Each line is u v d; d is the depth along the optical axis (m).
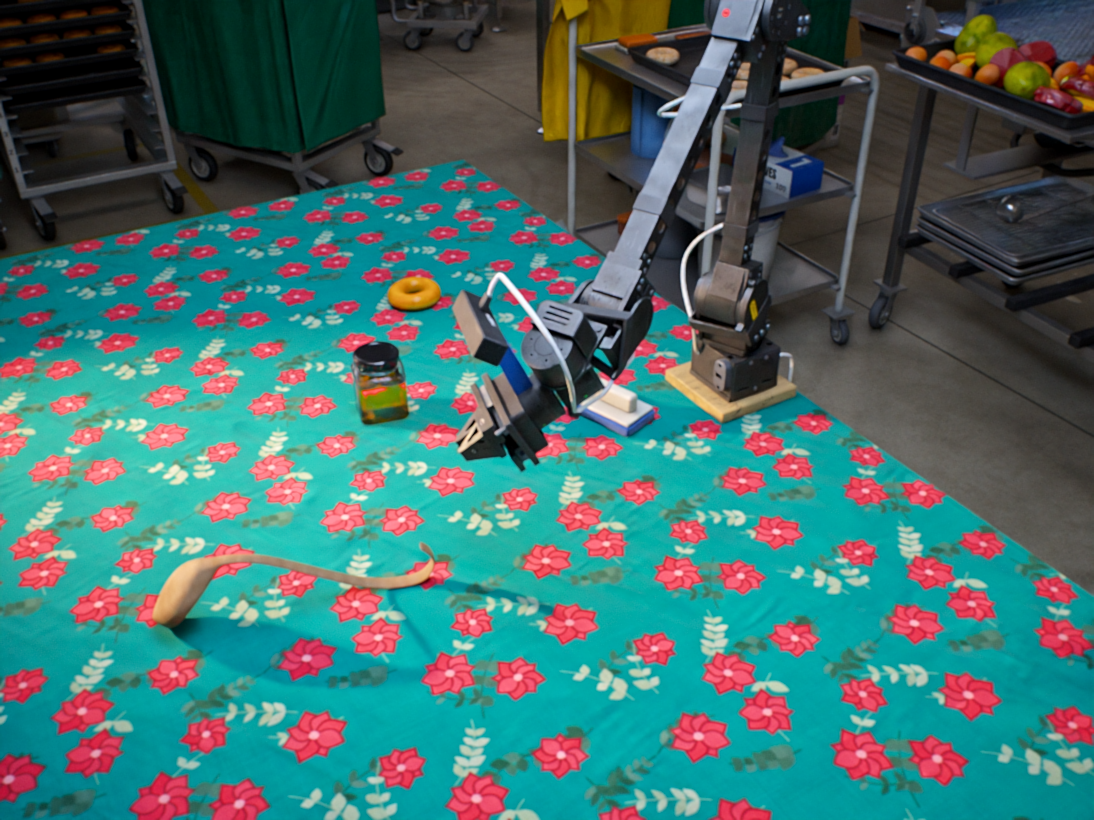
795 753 1.045
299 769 1.034
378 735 1.067
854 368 2.973
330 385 1.605
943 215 2.918
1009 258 2.671
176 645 1.170
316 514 1.354
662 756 1.044
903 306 3.268
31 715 1.091
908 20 2.761
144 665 1.146
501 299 1.827
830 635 1.175
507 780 1.022
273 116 3.695
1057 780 1.018
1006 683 1.117
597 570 1.264
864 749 1.049
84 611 1.214
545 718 1.083
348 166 4.261
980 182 4.078
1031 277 2.696
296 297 1.838
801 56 2.803
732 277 1.430
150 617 1.205
